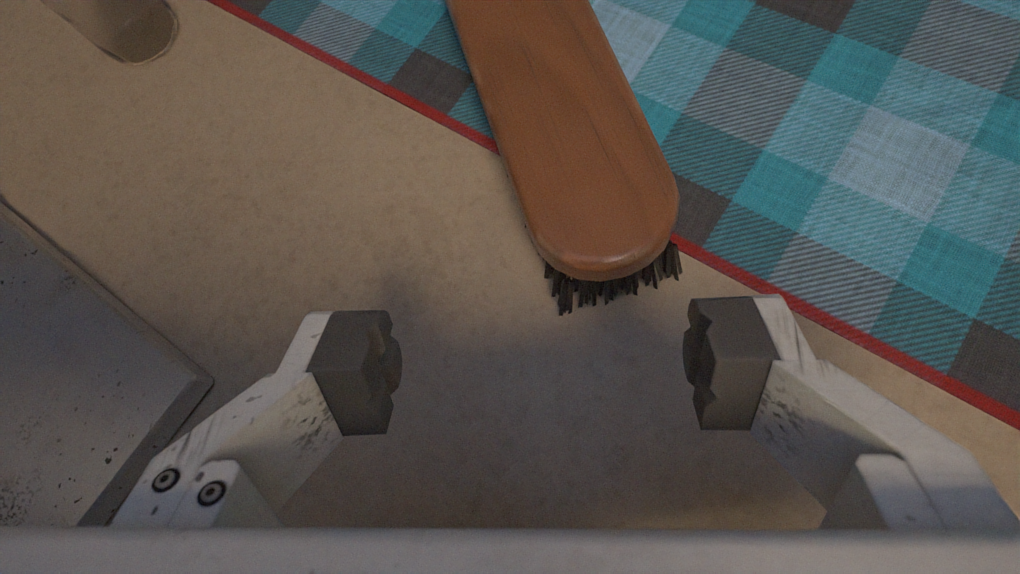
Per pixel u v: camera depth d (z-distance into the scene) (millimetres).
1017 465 160
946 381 168
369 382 90
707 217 195
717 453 173
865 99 200
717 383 84
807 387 75
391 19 246
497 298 200
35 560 57
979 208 182
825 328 179
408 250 211
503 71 181
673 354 184
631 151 165
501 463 182
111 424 194
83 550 58
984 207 182
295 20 255
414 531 57
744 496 168
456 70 232
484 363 193
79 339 207
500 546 54
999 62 196
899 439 66
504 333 195
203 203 233
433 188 218
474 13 191
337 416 95
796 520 164
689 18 222
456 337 197
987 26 201
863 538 51
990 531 52
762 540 52
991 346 169
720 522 167
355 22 249
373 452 189
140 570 55
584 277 165
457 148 222
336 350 90
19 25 285
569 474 178
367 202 220
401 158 224
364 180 224
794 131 200
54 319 211
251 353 208
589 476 176
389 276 209
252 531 58
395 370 104
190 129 246
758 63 211
